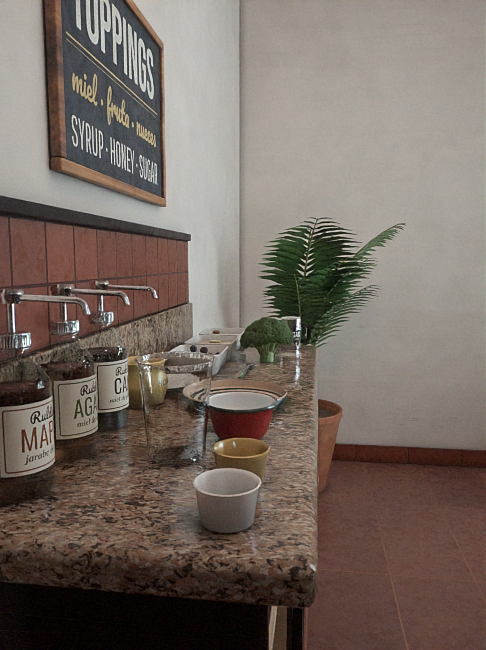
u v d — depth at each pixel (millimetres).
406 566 2105
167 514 612
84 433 774
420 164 2968
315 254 2442
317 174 3050
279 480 707
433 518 2497
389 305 3082
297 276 2519
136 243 1331
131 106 1267
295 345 1745
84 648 585
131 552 538
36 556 547
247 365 1430
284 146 3056
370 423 3179
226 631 559
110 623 578
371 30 2921
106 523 591
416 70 2914
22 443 628
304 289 2395
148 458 785
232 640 560
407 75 2923
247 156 3091
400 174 2989
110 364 889
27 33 842
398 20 2896
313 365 1485
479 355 3048
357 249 3069
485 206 2949
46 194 909
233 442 731
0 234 761
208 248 2262
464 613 1826
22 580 552
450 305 3036
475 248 2982
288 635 1242
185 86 1829
